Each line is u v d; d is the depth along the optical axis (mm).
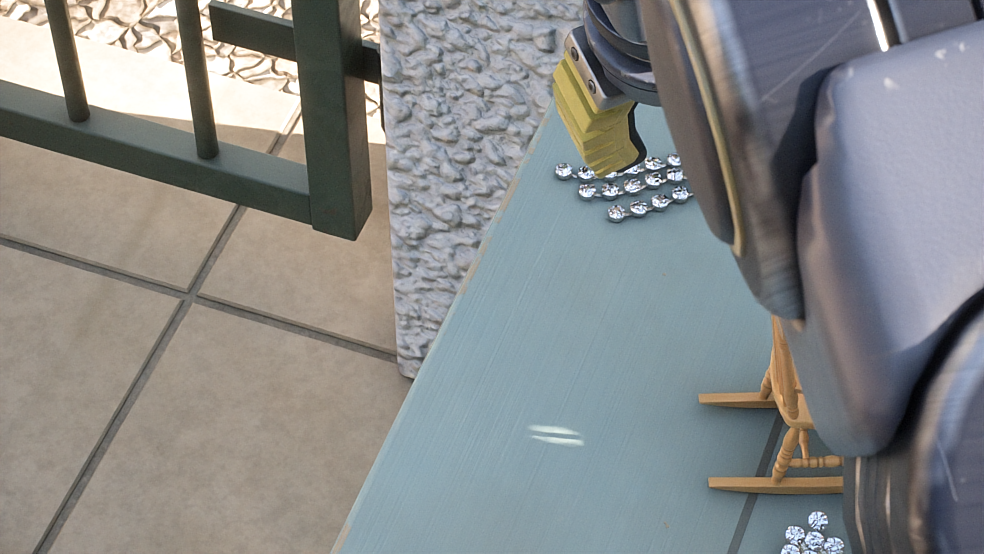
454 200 1309
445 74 1230
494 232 850
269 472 1423
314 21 1299
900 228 229
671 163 867
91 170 1580
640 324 823
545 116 888
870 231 230
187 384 1465
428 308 1398
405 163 1300
